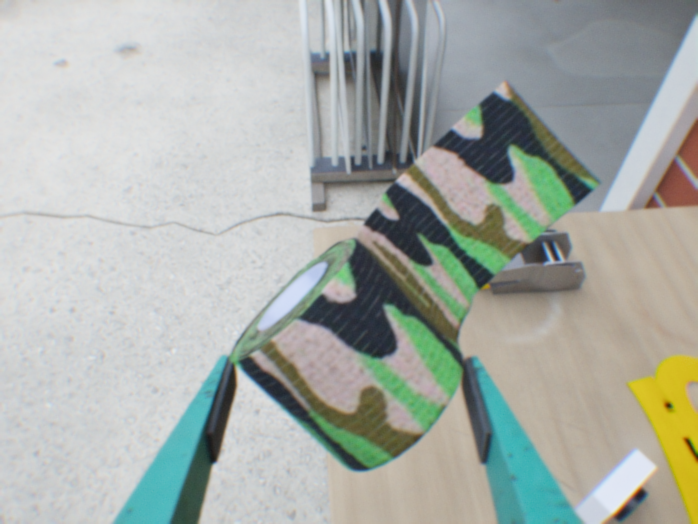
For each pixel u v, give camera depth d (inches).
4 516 47.02
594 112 88.27
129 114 85.56
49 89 89.68
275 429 52.55
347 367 5.70
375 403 5.81
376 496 16.42
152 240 68.27
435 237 7.56
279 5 110.95
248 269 65.49
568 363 19.53
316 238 23.29
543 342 20.09
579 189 7.56
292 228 70.07
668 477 16.95
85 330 59.46
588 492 16.61
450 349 6.45
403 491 16.53
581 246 23.26
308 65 61.97
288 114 86.35
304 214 71.77
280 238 68.89
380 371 5.78
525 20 108.67
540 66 97.29
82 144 80.46
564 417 18.18
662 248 23.27
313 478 49.60
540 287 21.41
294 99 89.10
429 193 7.42
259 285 63.94
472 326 20.49
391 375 5.83
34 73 92.74
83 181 75.18
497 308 21.05
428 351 6.13
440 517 16.07
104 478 49.26
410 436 5.93
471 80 93.85
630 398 18.68
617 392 18.82
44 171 76.39
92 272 64.75
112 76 92.58
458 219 7.53
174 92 89.78
